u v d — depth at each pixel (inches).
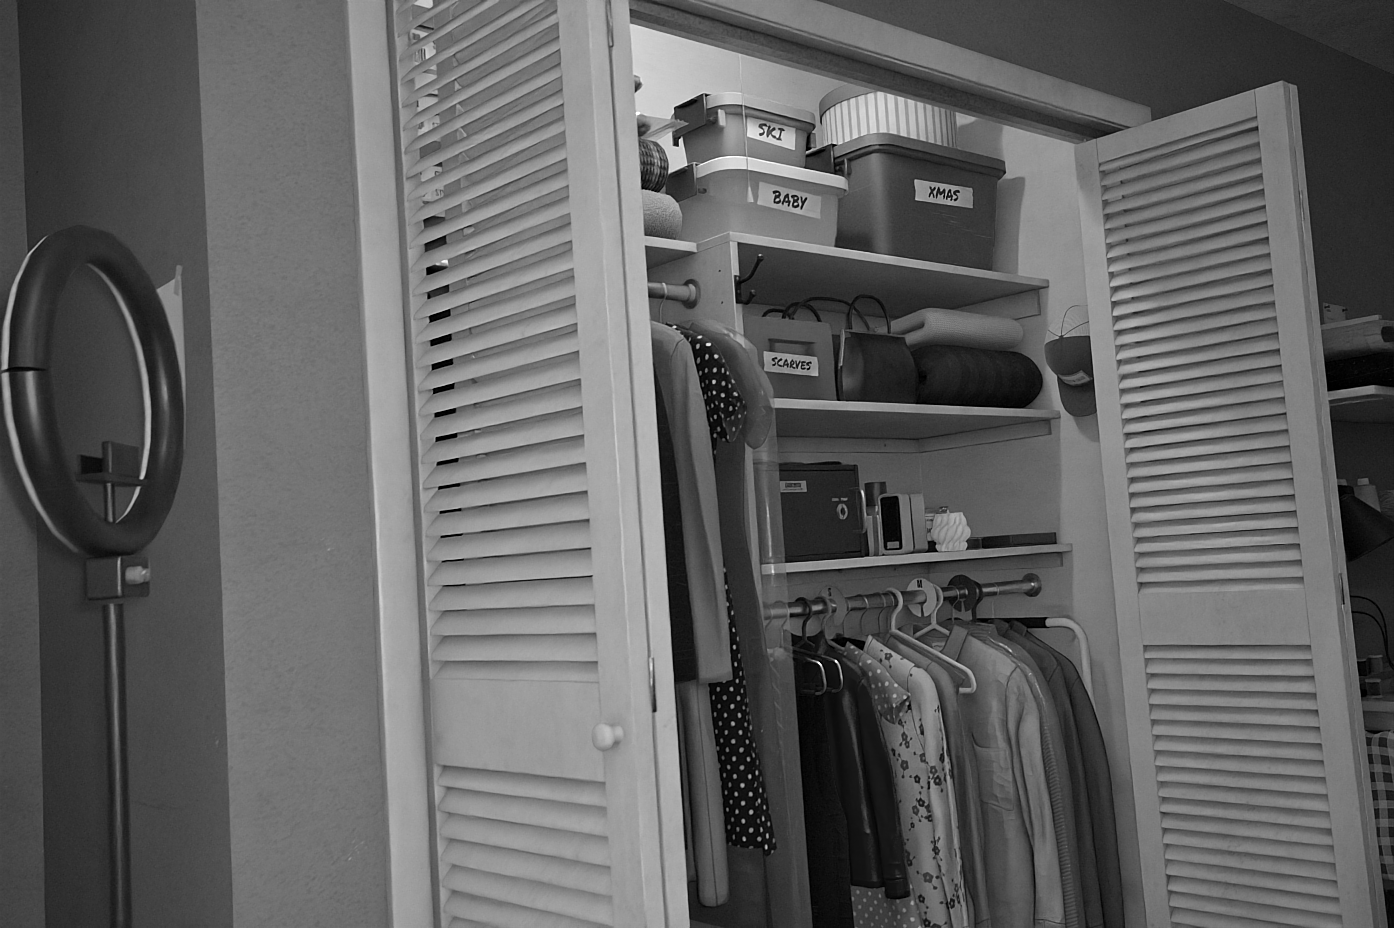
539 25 60.42
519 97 66.38
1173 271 107.46
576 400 58.39
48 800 81.82
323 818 61.83
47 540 82.10
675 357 91.02
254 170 62.89
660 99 122.16
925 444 139.39
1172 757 107.75
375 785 63.66
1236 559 103.65
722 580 89.29
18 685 82.55
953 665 111.11
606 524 56.64
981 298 131.86
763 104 109.80
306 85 65.09
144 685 68.06
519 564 62.08
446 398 66.44
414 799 64.38
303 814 61.23
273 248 63.09
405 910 63.34
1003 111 105.41
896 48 94.75
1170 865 107.89
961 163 123.63
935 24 98.74
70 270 43.53
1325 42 142.26
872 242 118.37
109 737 45.69
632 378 57.38
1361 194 145.19
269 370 62.33
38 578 83.70
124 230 70.31
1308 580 99.64
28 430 41.18
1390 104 152.69
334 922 61.69
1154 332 108.82
